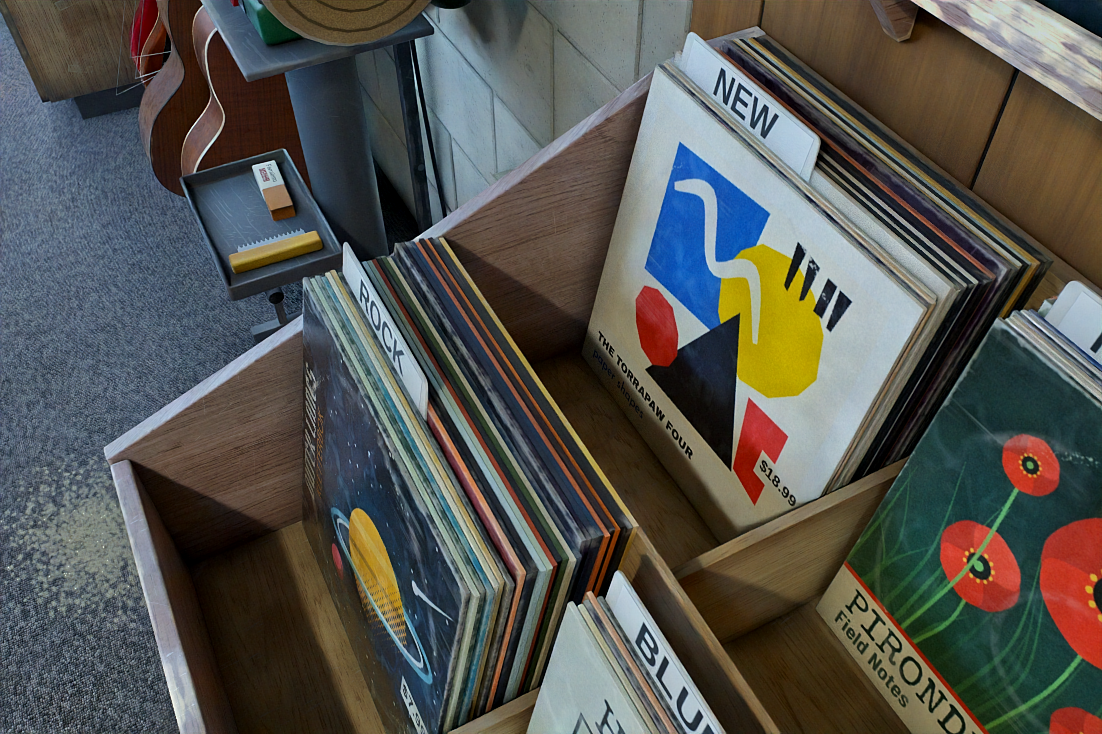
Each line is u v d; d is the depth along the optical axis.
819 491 0.717
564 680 0.605
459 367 0.705
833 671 0.768
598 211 0.884
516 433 0.653
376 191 1.370
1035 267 0.624
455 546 0.605
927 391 0.687
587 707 0.583
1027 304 0.653
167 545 0.847
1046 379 0.573
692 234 0.787
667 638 0.614
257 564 0.948
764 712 0.541
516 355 0.713
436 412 0.670
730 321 0.767
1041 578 0.605
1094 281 0.628
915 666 0.715
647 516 0.864
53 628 1.559
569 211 0.867
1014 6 0.519
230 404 0.831
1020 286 0.635
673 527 0.857
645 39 1.025
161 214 2.250
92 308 2.044
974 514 0.639
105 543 1.663
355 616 0.849
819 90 0.759
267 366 0.822
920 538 0.685
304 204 1.376
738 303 0.754
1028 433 0.591
